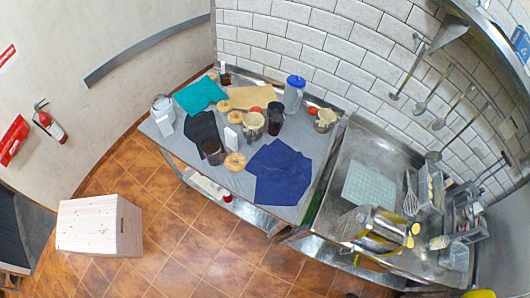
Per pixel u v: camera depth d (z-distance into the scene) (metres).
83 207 0.916
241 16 0.773
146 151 1.716
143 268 1.106
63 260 0.868
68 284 0.749
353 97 0.844
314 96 0.959
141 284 1.024
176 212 1.424
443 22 0.298
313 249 1.170
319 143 0.850
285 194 0.691
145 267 1.115
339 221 0.628
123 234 0.979
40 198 0.789
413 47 0.477
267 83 1.052
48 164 0.856
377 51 0.595
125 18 0.998
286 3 0.624
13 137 0.391
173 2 1.328
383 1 0.411
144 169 1.602
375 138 0.894
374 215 0.480
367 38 0.577
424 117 0.660
